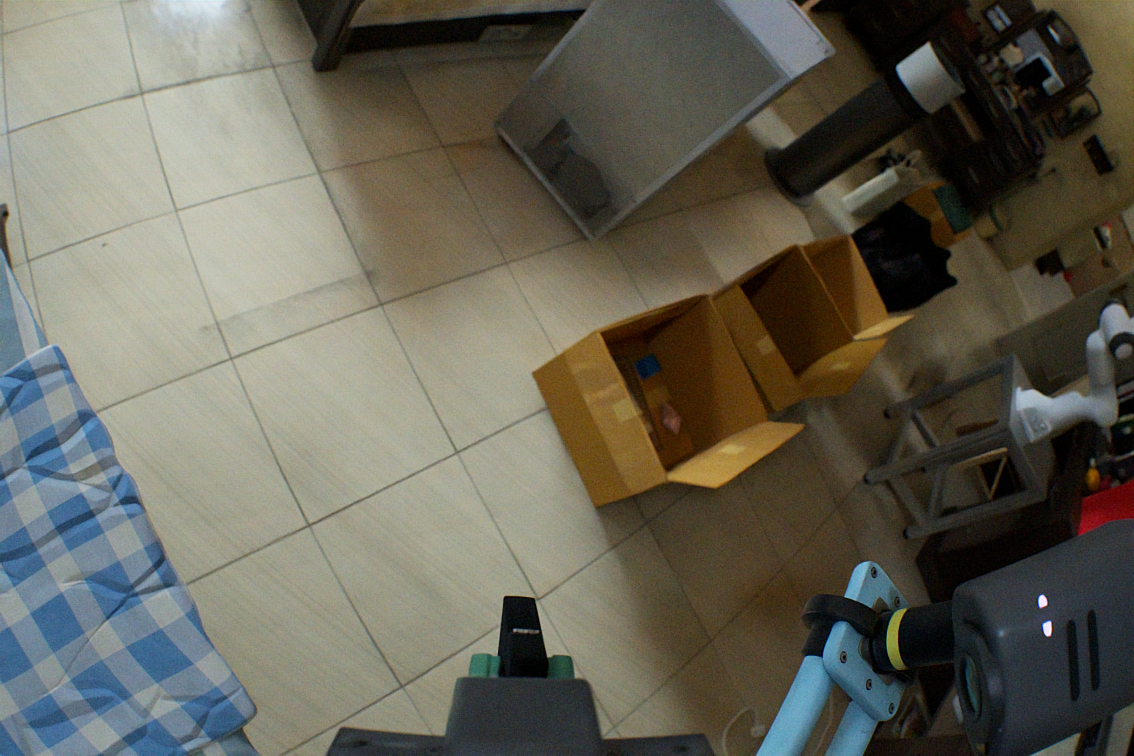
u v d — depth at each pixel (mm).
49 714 352
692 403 1973
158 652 423
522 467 1700
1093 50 3292
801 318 2248
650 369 1966
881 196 2988
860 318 2640
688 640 1762
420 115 1938
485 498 1618
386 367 1607
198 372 1364
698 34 1491
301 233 1609
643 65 1631
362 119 1825
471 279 1823
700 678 1734
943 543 2446
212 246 1473
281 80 1729
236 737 430
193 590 1195
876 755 1744
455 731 122
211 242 1474
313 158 1699
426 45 2061
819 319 2197
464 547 1544
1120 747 1264
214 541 1257
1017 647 142
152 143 1464
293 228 1602
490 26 2137
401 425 1575
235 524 1294
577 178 1985
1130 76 3125
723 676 1775
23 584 381
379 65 1930
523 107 1935
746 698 1787
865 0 4585
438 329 1717
